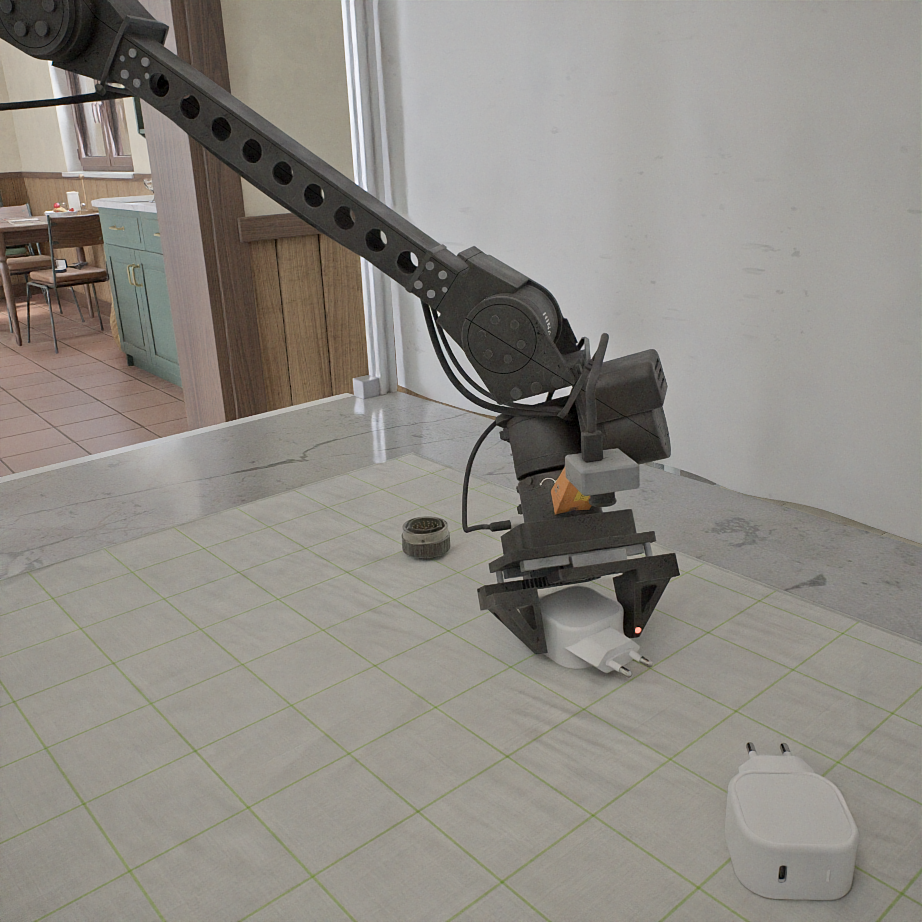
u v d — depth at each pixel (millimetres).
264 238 1910
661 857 460
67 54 630
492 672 624
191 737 567
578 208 994
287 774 531
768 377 862
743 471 906
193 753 552
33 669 649
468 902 437
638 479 532
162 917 436
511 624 626
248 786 522
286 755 547
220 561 806
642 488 935
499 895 441
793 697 584
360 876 455
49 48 619
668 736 551
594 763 530
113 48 629
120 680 631
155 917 436
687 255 909
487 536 835
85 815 504
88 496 972
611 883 445
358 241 631
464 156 1112
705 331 911
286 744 557
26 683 632
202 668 642
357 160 1216
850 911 424
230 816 499
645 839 472
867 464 816
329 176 628
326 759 542
